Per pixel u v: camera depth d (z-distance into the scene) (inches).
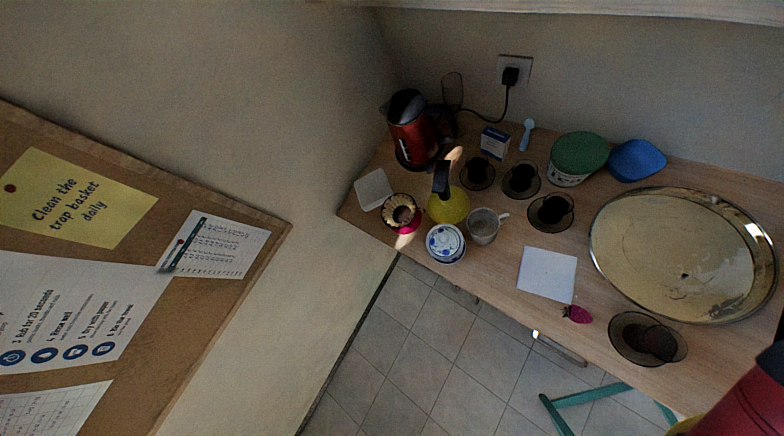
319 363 52.08
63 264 15.17
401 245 29.96
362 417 56.40
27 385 15.79
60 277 15.29
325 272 40.09
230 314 26.60
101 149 14.46
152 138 16.89
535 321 23.13
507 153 29.69
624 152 25.36
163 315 21.25
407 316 60.70
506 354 51.86
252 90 20.64
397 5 16.35
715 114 19.65
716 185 22.42
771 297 18.95
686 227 22.02
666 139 23.45
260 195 25.00
